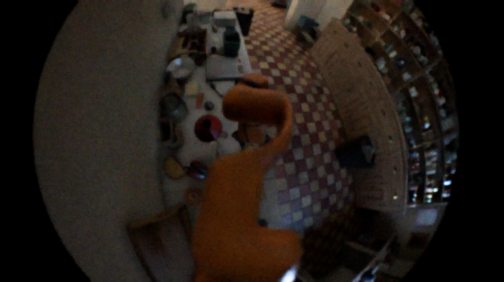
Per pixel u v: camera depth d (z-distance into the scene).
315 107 1.680
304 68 1.885
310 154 1.469
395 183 0.732
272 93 0.226
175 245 0.332
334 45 1.435
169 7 0.429
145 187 0.356
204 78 0.659
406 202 0.482
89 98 0.135
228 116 0.245
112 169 0.211
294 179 1.357
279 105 0.218
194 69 0.667
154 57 0.472
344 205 1.345
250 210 0.129
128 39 0.239
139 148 0.369
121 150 0.265
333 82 1.720
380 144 1.027
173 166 0.499
